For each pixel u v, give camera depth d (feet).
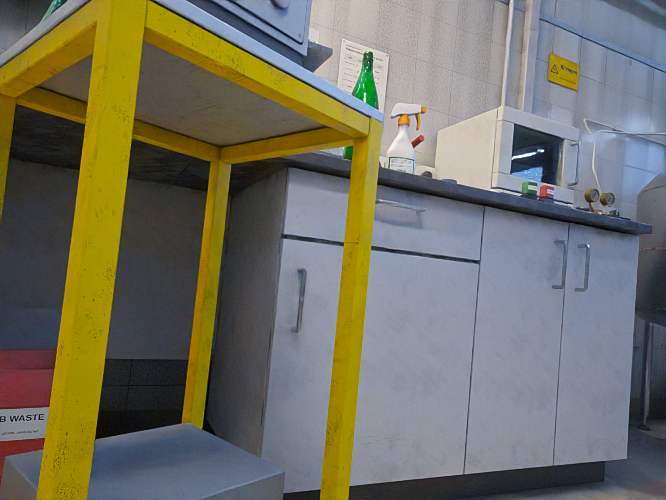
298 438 3.699
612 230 5.389
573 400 5.006
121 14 1.418
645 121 8.987
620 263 5.339
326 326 3.806
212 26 1.648
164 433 2.668
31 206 4.604
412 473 4.147
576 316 5.035
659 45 9.162
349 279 2.315
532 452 4.752
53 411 1.378
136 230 4.994
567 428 4.964
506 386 4.615
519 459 4.678
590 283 5.130
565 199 6.129
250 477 2.200
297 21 2.369
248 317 4.253
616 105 8.642
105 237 1.405
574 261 5.028
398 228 4.101
